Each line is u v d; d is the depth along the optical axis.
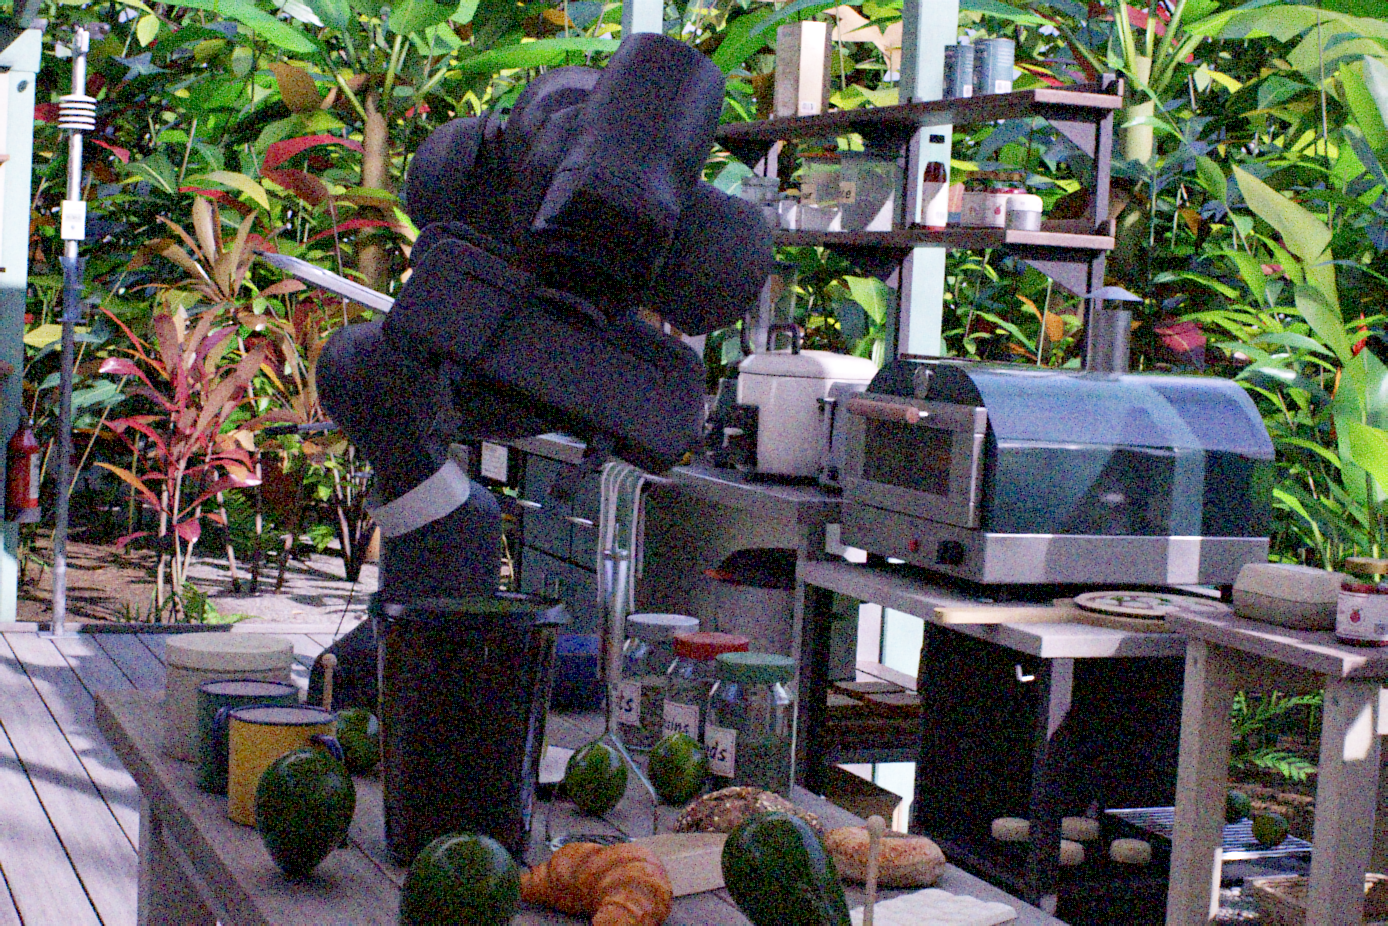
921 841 1.842
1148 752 3.843
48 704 6.873
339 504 11.345
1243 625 3.193
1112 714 3.815
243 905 1.731
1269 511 3.771
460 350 1.509
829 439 4.221
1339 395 6.490
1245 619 3.259
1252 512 3.760
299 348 11.303
